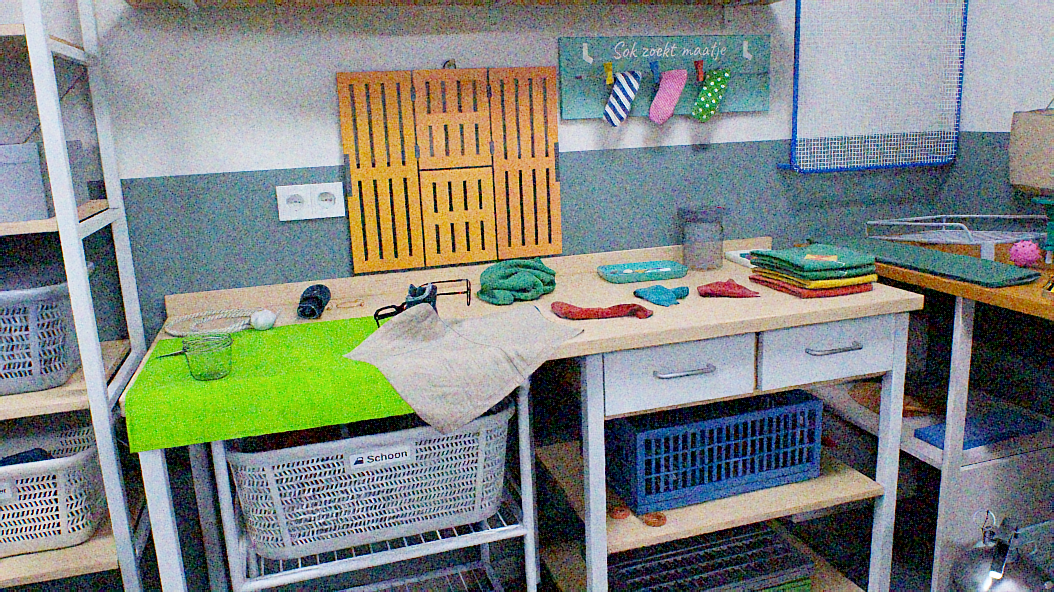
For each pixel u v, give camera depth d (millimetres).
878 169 2319
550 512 2230
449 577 2169
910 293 1729
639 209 2121
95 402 1400
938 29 2282
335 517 1557
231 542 1456
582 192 2064
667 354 1583
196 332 1622
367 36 1831
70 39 1657
